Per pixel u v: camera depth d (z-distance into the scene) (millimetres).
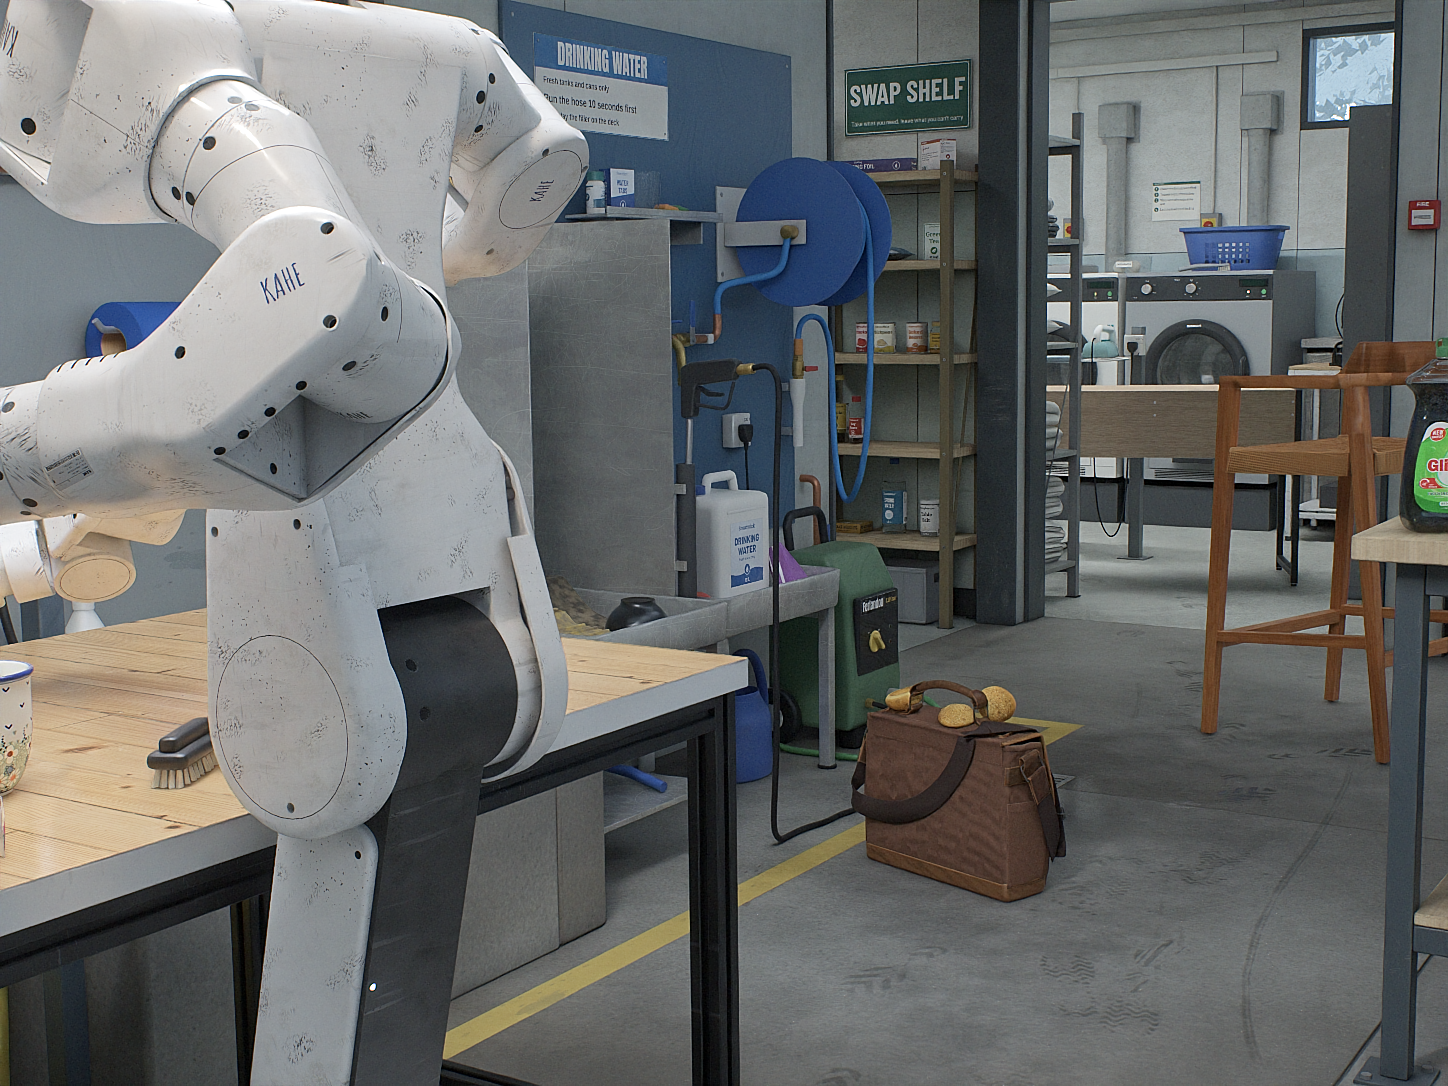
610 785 3854
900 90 6642
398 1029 1378
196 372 962
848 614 4705
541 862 3271
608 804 3709
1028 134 6400
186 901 1382
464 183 1493
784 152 5033
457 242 1507
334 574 1230
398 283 997
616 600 3975
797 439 5078
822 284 4679
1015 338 6394
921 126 6615
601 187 4226
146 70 1025
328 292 952
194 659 2028
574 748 1767
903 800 3715
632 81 4427
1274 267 9292
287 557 1242
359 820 1264
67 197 1065
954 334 6645
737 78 4816
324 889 1336
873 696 4806
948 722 3629
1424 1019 2958
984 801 3556
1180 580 7510
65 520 1761
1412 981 2698
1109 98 10070
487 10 4000
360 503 1266
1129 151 10044
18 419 1017
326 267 956
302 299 955
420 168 1335
